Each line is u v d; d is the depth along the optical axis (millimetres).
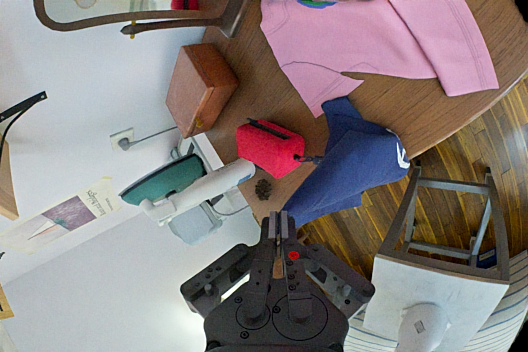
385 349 688
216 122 520
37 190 496
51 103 326
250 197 535
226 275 137
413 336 319
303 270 122
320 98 288
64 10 151
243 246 152
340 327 89
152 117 644
